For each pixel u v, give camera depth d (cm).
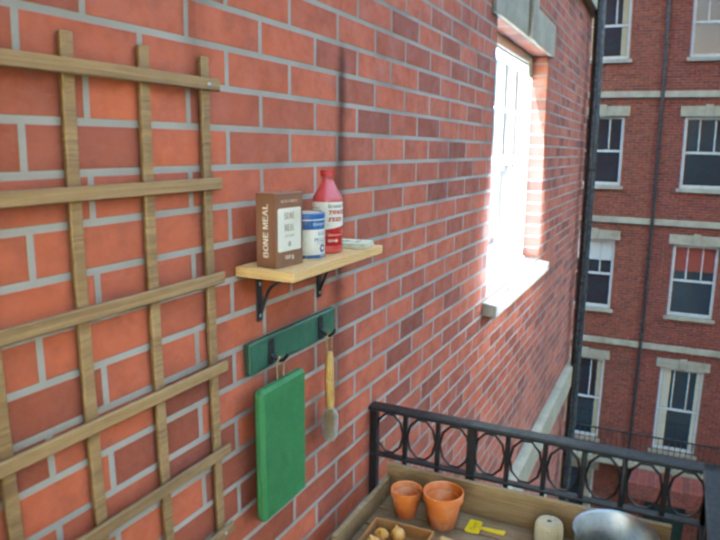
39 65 82.9
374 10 175.3
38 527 91.6
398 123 197.6
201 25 113.5
